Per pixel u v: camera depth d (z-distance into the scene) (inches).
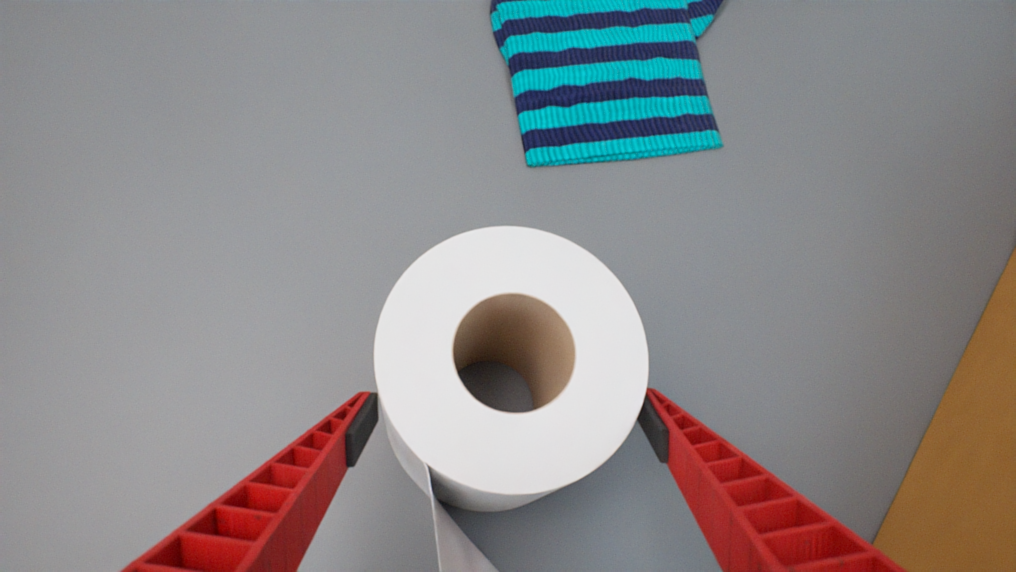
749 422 9.99
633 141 11.17
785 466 9.85
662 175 11.19
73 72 10.45
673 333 10.30
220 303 9.58
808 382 10.32
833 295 10.86
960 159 12.08
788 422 10.07
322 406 9.29
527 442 6.78
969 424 9.39
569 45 11.48
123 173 10.02
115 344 9.22
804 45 12.49
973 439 9.09
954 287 11.20
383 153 10.67
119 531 8.49
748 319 10.54
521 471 6.68
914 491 9.50
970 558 7.73
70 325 9.22
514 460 6.70
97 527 8.48
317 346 9.55
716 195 11.20
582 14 11.73
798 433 10.04
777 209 11.26
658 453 6.63
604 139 11.11
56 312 9.26
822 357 10.49
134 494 8.65
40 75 10.36
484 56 11.51
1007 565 7.20
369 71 11.13
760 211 11.21
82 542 8.40
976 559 7.64
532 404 9.67
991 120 12.46
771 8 12.68
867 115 12.14
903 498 9.63
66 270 9.46
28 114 10.13
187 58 10.78
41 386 8.93
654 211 10.95
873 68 12.51
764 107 11.91
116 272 9.54
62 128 10.13
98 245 9.63
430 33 11.53
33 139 10.02
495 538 9.02
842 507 9.76
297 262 9.92
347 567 8.68
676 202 11.06
